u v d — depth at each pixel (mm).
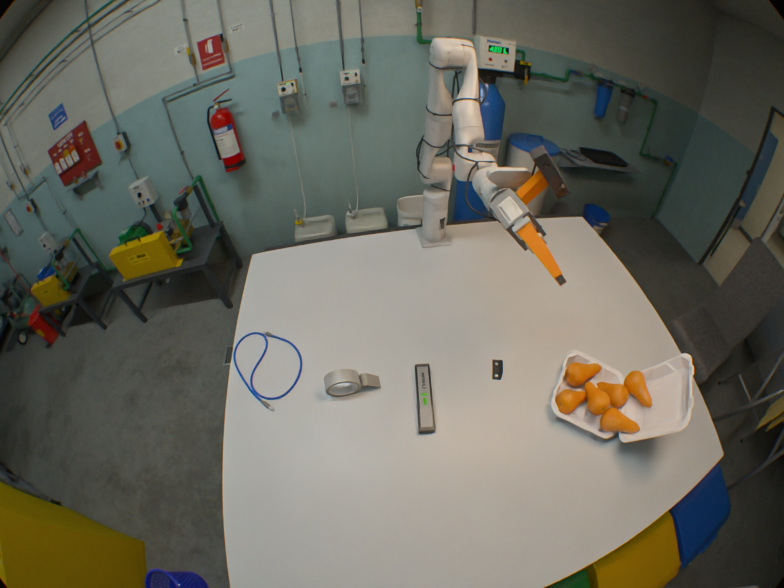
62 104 776
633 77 1338
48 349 1645
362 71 1377
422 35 1232
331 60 1293
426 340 866
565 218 1260
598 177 2132
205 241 1730
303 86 1360
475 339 860
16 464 737
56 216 1359
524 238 438
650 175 2114
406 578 451
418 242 1152
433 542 508
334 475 624
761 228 2099
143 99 1102
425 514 556
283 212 2046
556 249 1111
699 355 966
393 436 687
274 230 2150
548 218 1255
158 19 745
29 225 1240
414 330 891
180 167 1558
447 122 716
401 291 992
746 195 2096
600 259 1070
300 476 619
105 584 389
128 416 1346
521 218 446
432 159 850
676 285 1892
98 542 530
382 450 665
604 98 1424
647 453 556
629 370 737
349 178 1937
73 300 1478
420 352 841
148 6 640
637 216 2559
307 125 1587
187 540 917
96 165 1266
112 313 1942
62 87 685
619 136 1791
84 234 1618
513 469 607
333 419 720
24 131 670
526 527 505
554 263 397
